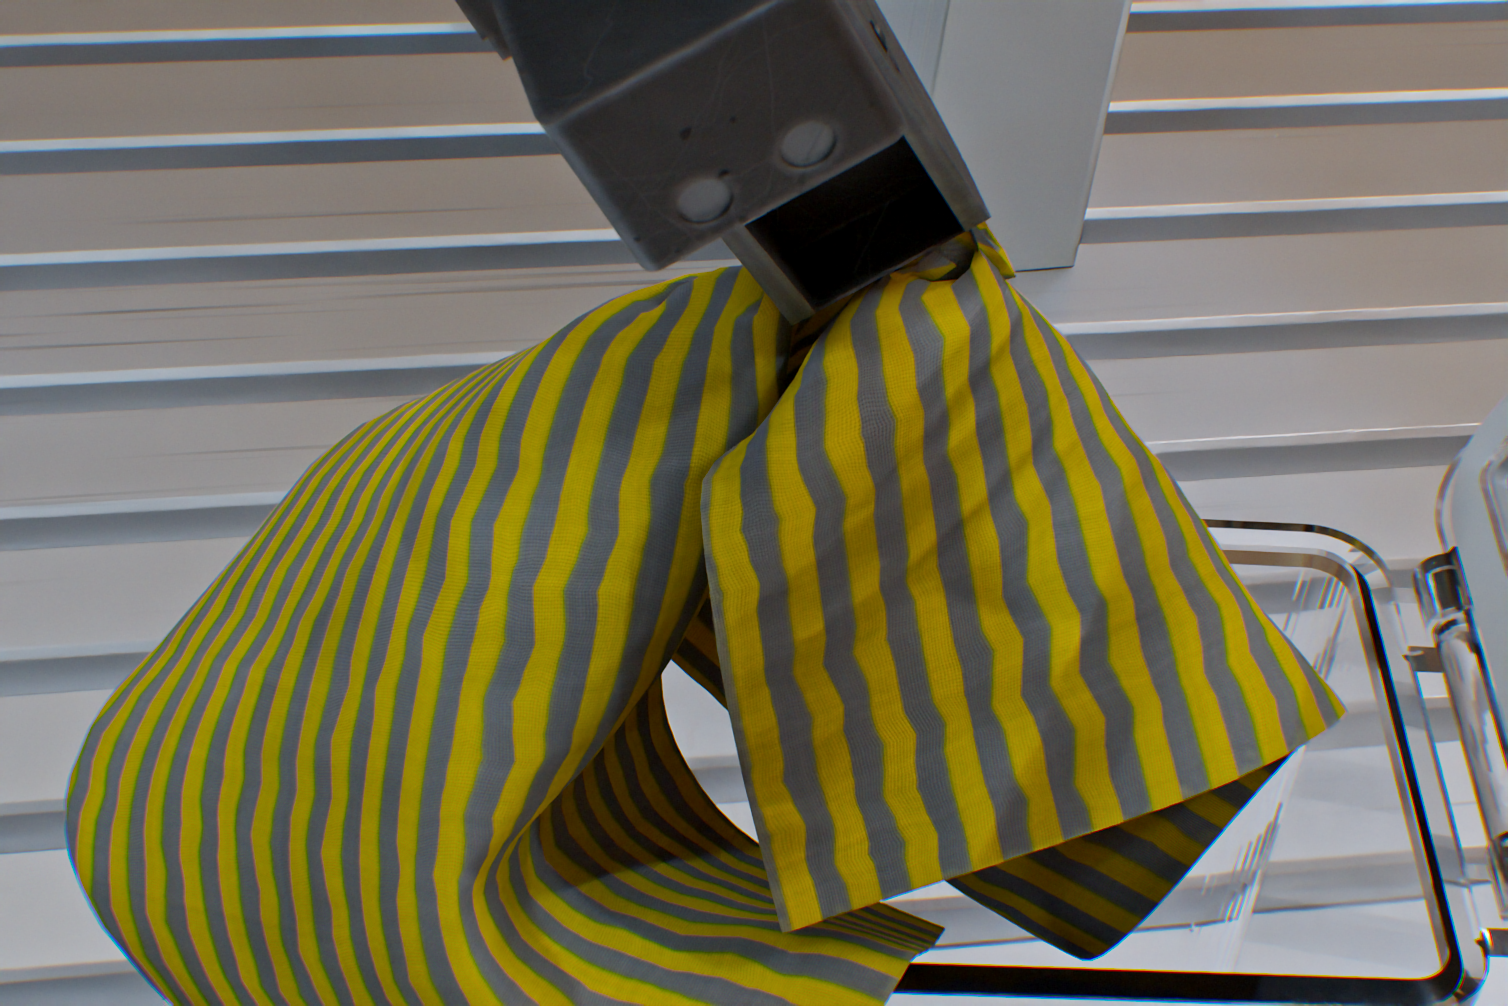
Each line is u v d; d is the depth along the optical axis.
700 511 0.420
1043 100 0.709
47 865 0.597
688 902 0.471
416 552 0.448
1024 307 0.431
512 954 0.447
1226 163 0.772
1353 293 0.745
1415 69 0.805
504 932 0.448
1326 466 0.716
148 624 0.639
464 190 0.737
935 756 0.441
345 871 0.450
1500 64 0.810
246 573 0.489
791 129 0.316
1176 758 0.449
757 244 0.395
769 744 0.433
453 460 0.447
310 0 0.779
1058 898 0.504
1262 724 0.453
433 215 0.730
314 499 0.484
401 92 0.759
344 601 0.459
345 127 0.748
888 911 0.497
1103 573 0.440
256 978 0.472
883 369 0.418
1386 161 0.779
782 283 0.404
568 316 0.712
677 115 0.312
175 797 0.476
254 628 0.477
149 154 0.740
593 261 0.736
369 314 0.706
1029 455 0.432
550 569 0.434
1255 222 0.765
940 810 0.444
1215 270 0.745
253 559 0.490
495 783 0.435
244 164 0.747
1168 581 0.445
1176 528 0.447
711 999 0.453
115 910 0.487
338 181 0.735
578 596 0.432
